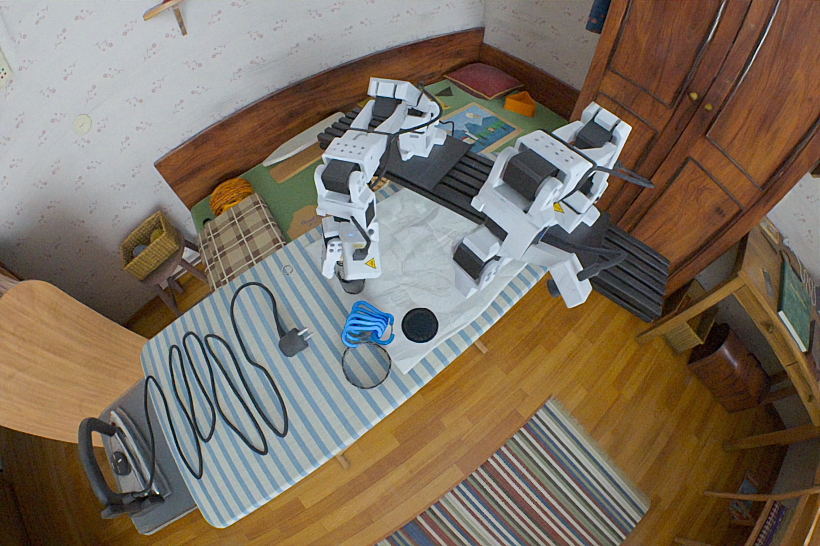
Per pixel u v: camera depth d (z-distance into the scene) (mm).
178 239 1076
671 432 1077
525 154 216
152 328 1338
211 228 1001
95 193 811
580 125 277
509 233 241
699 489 900
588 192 401
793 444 780
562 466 1058
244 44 886
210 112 999
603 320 1376
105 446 342
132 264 898
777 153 452
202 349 434
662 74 658
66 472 821
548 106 1515
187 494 331
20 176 473
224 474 347
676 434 1068
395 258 523
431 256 524
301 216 1117
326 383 423
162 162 947
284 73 1098
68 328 444
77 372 457
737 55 409
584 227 500
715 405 1105
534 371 1270
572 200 410
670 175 839
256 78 1032
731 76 465
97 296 1067
